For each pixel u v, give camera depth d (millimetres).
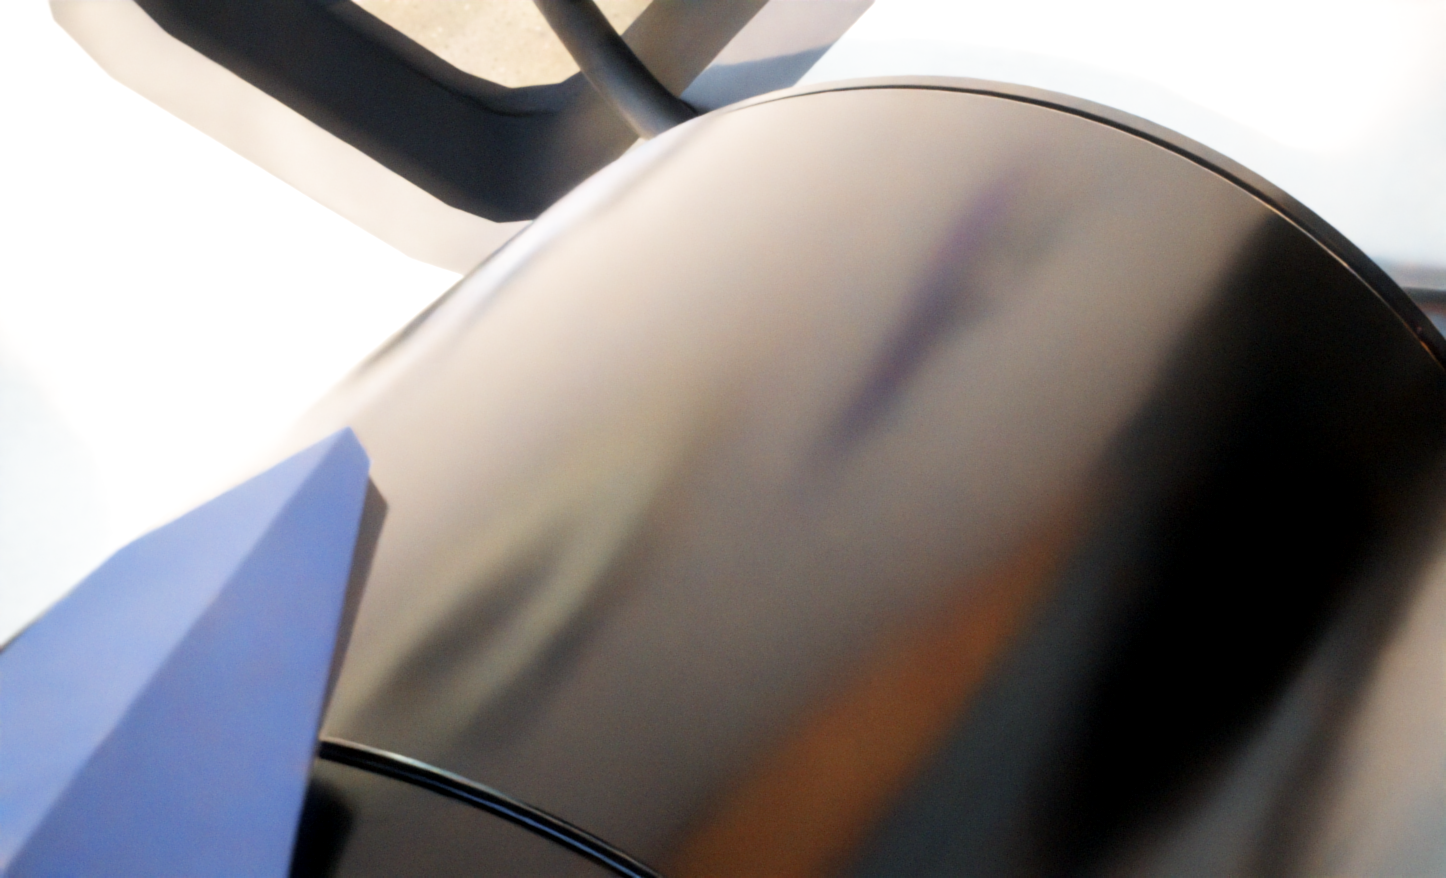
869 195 184
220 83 432
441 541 148
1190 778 153
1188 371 177
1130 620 158
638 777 134
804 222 181
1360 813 164
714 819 133
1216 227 191
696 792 134
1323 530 174
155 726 98
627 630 142
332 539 124
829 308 171
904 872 136
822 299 172
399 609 142
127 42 429
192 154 440
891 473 158
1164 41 429
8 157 441
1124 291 180
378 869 125
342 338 458
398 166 442
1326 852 159
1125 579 160
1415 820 169
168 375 462
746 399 161
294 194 444
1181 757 153
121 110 436
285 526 120
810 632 145
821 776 138
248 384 463
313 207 445
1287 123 436
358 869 125
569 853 129
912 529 155
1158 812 150
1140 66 431
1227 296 185
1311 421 181
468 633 140
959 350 170
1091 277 180
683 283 174
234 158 441
